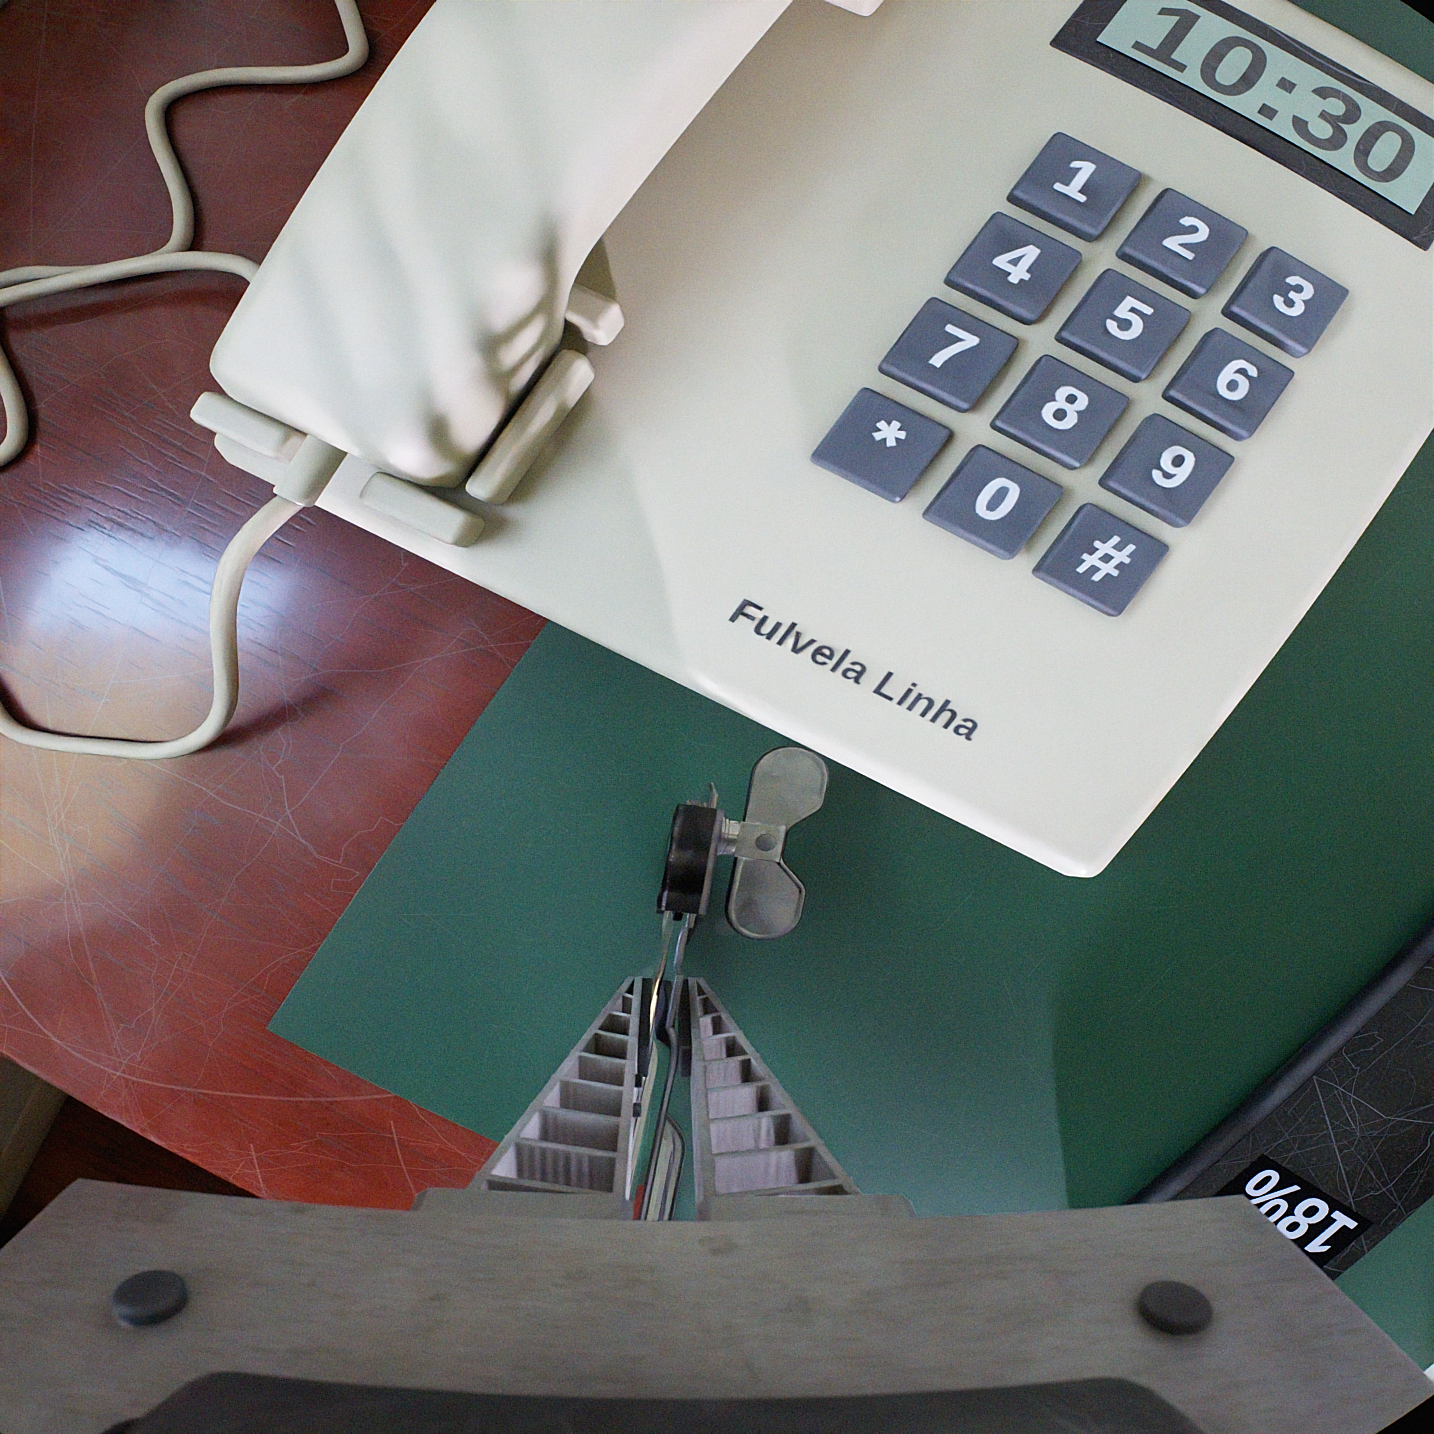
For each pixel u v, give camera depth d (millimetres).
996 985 192
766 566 159
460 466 147
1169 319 144
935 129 145
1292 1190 186
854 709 162
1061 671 159
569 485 159
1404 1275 196
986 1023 193
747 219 149
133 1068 199
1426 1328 198
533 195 118
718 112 146
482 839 192
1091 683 159
